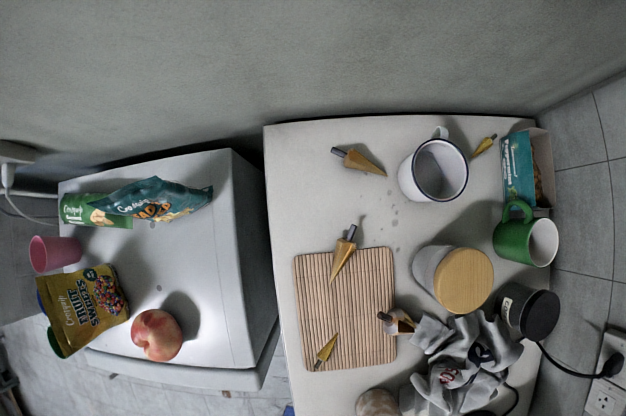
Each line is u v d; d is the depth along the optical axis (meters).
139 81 0.230
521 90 0.317
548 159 0.333
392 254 0.393
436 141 0.326
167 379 0.396
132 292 0.399
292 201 0.400
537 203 0.352
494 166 0.402
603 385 0.203
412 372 0.389
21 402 1.175
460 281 0.276
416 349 0.391
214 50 0.213
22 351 1.205
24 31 0.093
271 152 0.403
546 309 0.293
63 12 0.101
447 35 0.209
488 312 0.392
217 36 0.193
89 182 0.406
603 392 0.198
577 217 0.330
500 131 0.404
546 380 0.360
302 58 0.251
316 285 0.391
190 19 0.163
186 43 0.192
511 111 0.411
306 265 0.392
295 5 0.170
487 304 0.393
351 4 0.173
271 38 0.210
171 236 0.402
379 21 0.195
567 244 0.356
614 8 0.099
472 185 0.400
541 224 0.329
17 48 0.102
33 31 0.099
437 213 0.399
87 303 0.300
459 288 0.276
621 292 0.223
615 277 0.239
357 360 0.386
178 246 0.402
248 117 0.397
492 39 0.205
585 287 0.304
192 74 0.246
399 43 0.229
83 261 0.400
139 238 0.402
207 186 0.405
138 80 0.228
